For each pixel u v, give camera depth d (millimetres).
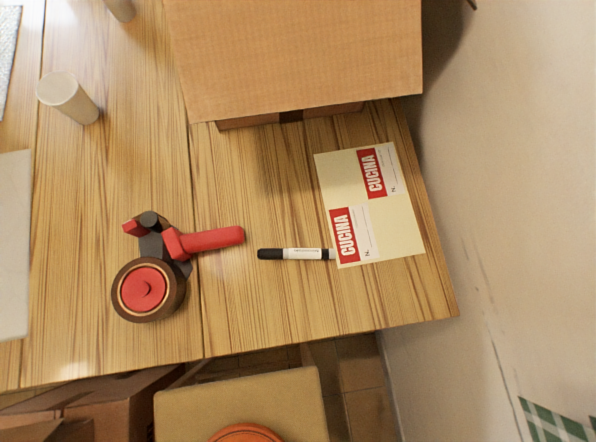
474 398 577
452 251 578
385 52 339
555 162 341
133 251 531
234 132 592
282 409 722
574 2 297
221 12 317
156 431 709
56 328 497
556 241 354
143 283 458
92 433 740
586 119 301
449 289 520
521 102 374
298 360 950
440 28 514
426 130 608
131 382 942
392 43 337
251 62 329
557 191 344
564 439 301
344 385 1157
